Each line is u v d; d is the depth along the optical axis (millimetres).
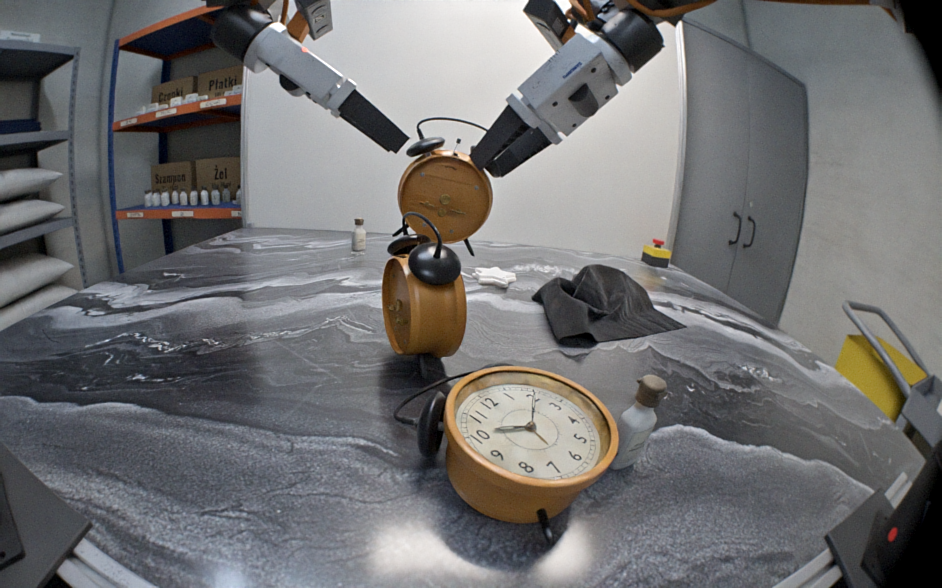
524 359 381
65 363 290
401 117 947
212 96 1307
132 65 1451
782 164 740
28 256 1085
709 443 214
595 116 851
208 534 157
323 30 345
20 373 248
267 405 288
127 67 1458
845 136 437
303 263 720
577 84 269
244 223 1107
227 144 1536
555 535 167
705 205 887
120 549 126
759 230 852
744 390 276
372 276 653
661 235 921
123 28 1371
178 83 1304
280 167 1045
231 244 875
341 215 1067
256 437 248
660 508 167
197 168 1428
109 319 411
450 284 325
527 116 295
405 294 354
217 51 1382
